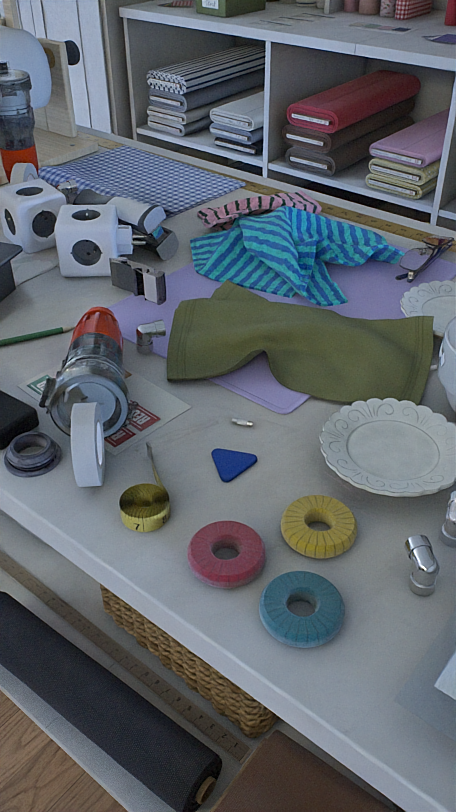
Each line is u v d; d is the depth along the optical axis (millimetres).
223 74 2679
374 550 579
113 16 2566
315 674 493
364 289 913
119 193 1127
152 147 1355
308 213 1020
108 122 2770
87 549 582
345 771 1150
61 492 633
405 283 925
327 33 2162
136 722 1114
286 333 789
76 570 1473
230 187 1184
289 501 623
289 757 1053
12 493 632
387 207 2565
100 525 602
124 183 1202
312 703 476
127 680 1278
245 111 2490
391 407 688
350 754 461
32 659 1209
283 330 789
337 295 892
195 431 698
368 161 2471
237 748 1176
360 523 602
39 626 1260
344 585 552
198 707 1233
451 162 2082
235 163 2881
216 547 575
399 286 919
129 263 888
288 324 796
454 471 616
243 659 502
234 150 2569
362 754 452
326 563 569
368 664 498
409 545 545
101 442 645
